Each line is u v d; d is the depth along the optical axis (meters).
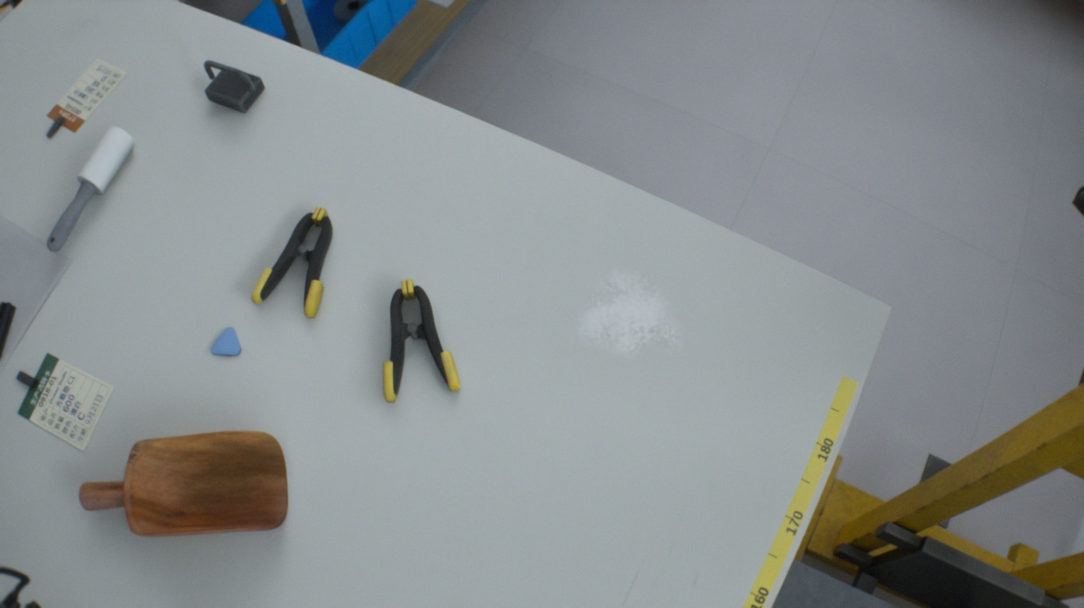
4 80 1.234
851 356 0.953
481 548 0.858
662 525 0.865
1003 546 1.614
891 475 1.712
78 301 1.011
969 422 1.761
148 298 1.011
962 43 2.348
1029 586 1.099
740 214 2.044
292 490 0.890
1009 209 2.043
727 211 2.049
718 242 1.032
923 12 2.413
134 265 1.036
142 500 0.842
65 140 1.152
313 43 1.569
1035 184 2.084
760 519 0.864
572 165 1.093
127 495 0.834
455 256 1.030
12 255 1.050
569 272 1.016
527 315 0.989
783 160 2.123
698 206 2.057
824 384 0.937
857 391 0.932
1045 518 1.636
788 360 0.953
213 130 1.143
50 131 1.157
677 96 2.231
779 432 0.911
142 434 0.921
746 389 0.938
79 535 0.857
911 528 1.180
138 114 1.168
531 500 0.883
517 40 2.345
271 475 0.891
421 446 0.914
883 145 2.146
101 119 1.168
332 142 1.123
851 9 2.409
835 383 0.937
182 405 0.939
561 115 2.204
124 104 1.181
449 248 1.036
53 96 1.203
